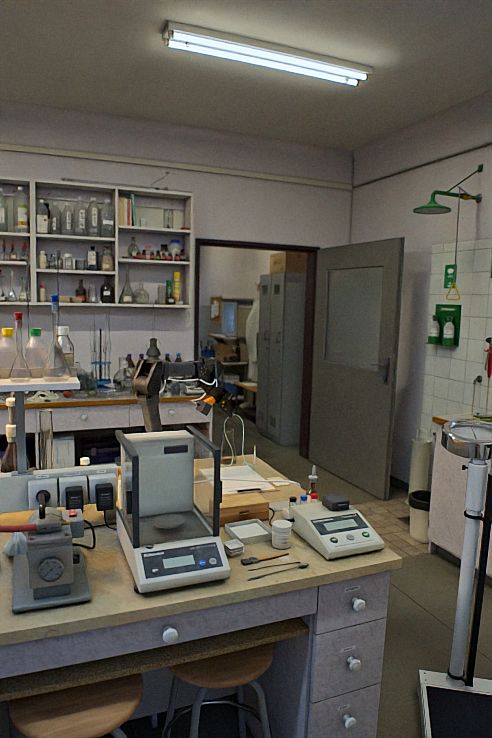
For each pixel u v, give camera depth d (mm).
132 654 1271
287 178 4672
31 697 1225
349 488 4356
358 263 4282
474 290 3608
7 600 1178
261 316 5910
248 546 1493
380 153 4538
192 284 4493
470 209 3625
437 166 3905
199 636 1257
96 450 4022
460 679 1919
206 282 9094
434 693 1884
